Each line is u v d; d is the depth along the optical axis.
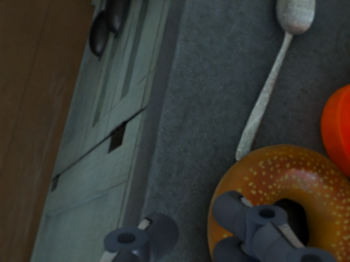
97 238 0.586
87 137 0.793
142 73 0.564
